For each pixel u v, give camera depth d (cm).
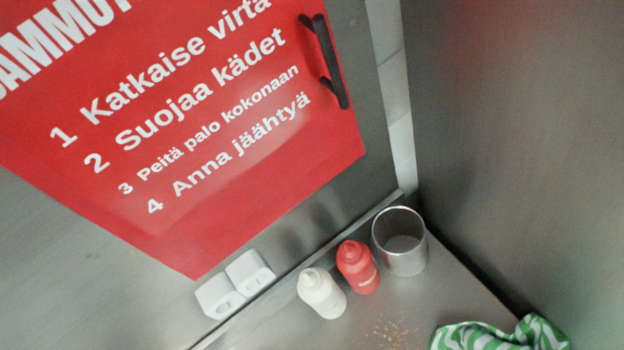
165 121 40.6
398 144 79.1
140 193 44.8
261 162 52.8
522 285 74.9
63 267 51.2
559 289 62.7
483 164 58.6
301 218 76.3
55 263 50.1
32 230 45.1
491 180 59.6
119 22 32.2
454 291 85.2
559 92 37.3
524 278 72.0
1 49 28.5
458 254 96.4
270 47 42.0
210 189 50.6
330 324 88.5
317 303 77.5
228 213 55.8
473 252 86.5
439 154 69.1
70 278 53.1
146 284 63.0
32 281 49.7
